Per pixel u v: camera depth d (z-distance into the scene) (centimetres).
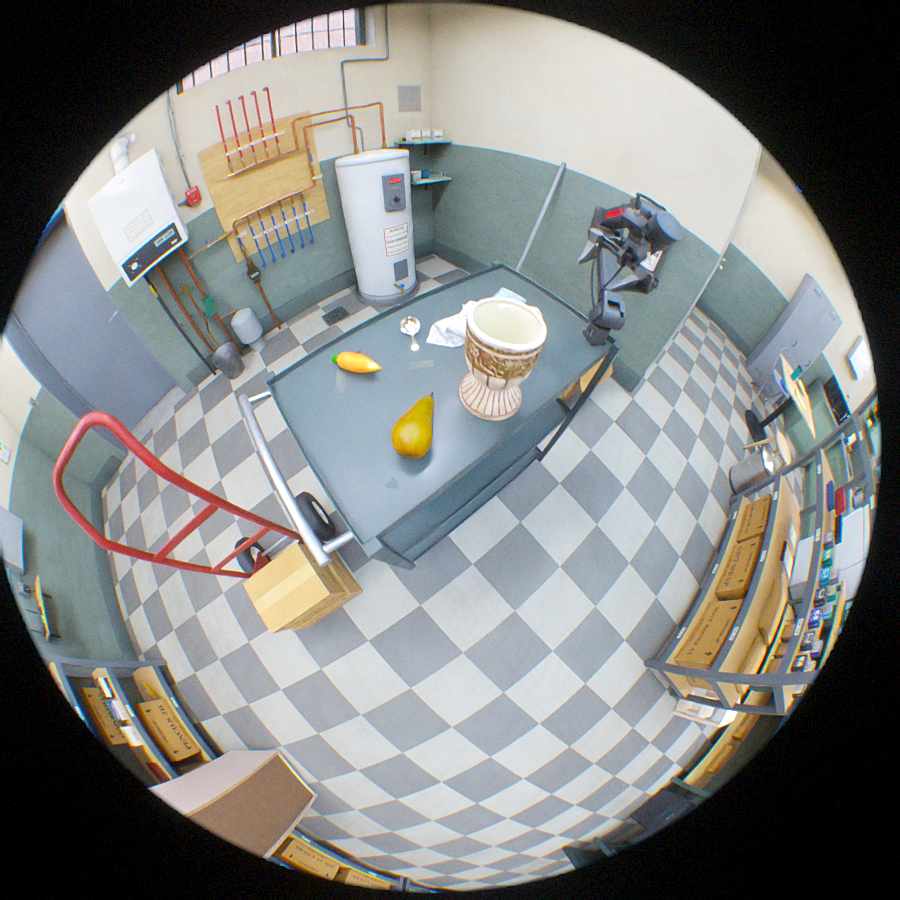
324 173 121.7
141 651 82.4
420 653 107.5
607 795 44.9
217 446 153.5
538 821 43.0
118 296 77.8
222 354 169.2
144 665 64.4
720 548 116.7
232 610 110.7
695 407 165.4
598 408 162.7
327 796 57.9
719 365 191.5
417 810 57.0
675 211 66.4
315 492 141.3
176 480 39.7
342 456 53.4
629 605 111.1
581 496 138.8
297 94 52.6
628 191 79.1
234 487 141.6
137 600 100.7
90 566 82.2
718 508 129.1
